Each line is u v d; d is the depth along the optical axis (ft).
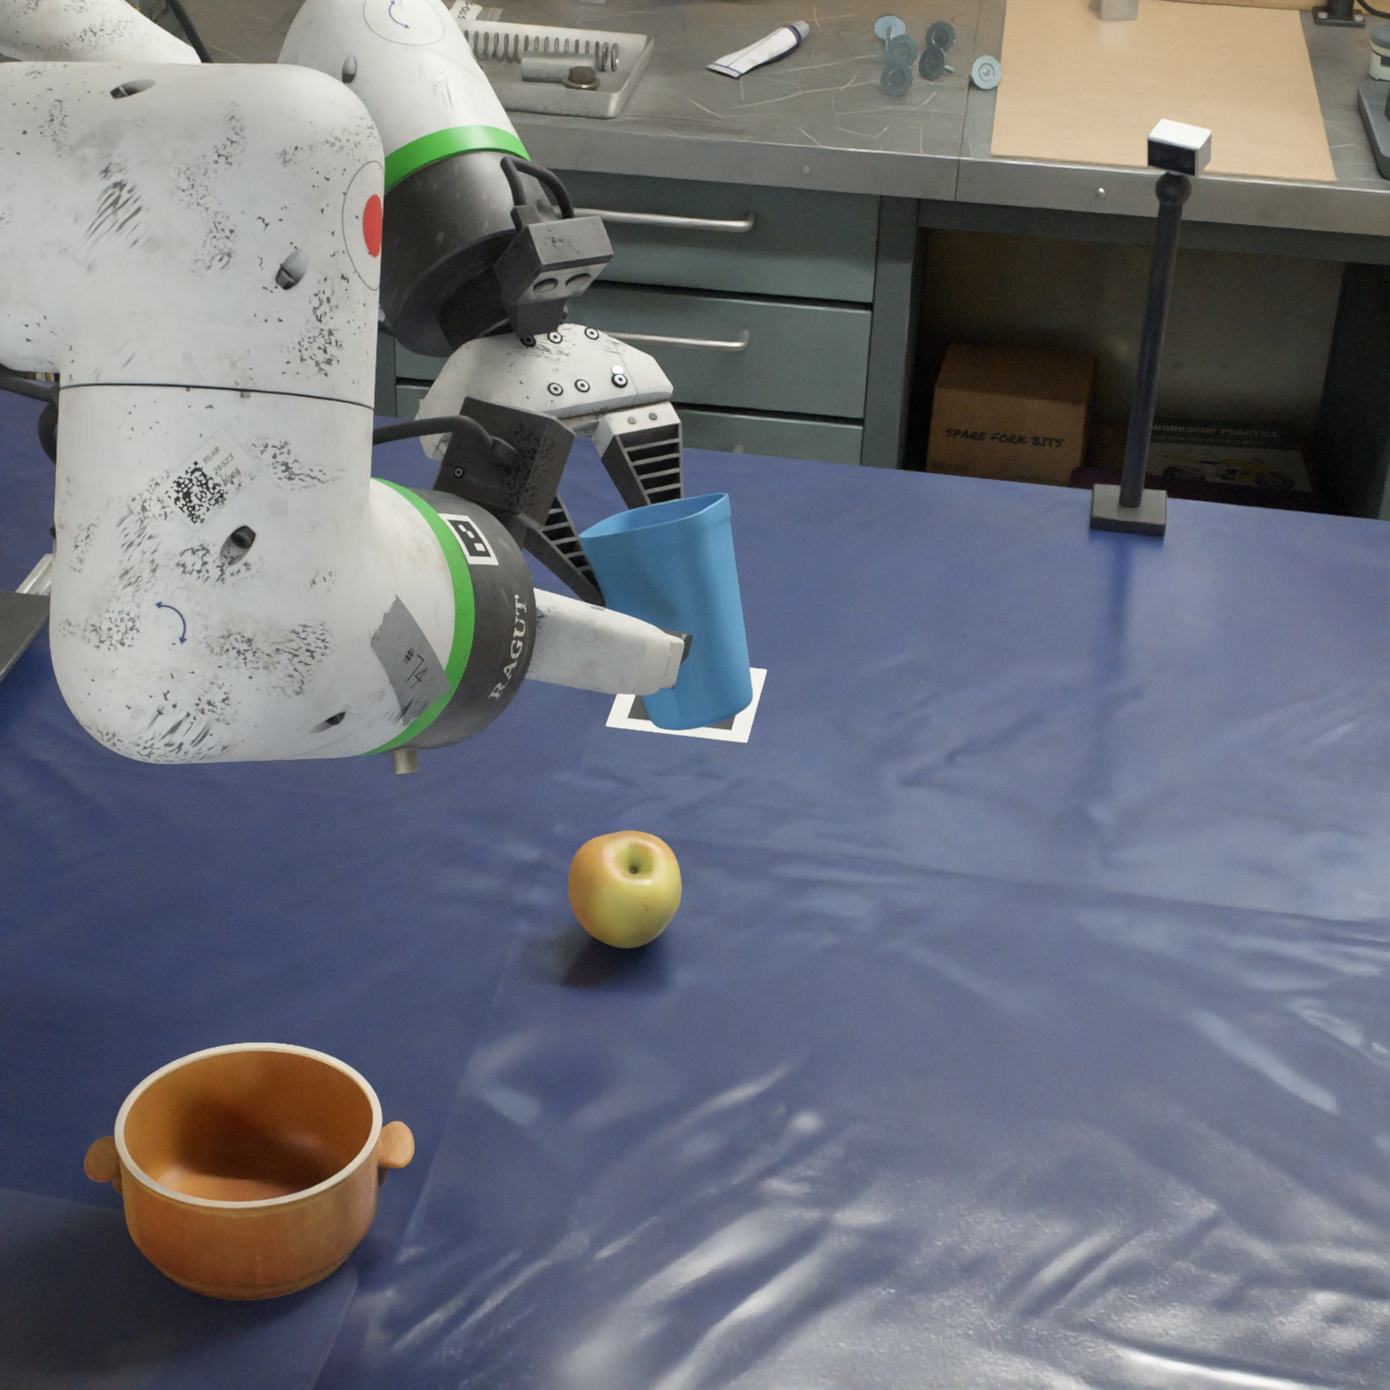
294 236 2.715
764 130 9.035
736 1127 4.764
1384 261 8.970
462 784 5.697
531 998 5.066
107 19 4.654
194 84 2.739
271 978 5.092
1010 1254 4.506
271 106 2.719
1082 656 6.259
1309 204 8.784
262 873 5.389
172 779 5.676
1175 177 6.370
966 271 11.351
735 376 9.521
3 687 5.975
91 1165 4.350
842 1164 4.689
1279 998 5.146
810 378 9.485
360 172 2.782
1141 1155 4.736
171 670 2.695
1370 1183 4.693
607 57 9.508
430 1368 4.236
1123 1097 4.873
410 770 3.182
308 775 5.707
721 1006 5.065
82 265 2.720
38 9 4.624
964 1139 4.757
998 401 10.785
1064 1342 4.333
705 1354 4.283
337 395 2.768
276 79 2.746
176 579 2.693
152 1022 4.965
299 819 5.561
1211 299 11.265
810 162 8.946
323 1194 4.243
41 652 6.113
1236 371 11.422
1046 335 11.456
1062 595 6.513
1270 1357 4.320
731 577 3.936
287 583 2.730
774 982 5.135
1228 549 6.752
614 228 9.283
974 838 5.586
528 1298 4.378
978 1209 4.600
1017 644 6.297
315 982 5.086
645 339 9.351
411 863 5.438
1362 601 6.538
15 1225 4.471
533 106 9.079
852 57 9.758
